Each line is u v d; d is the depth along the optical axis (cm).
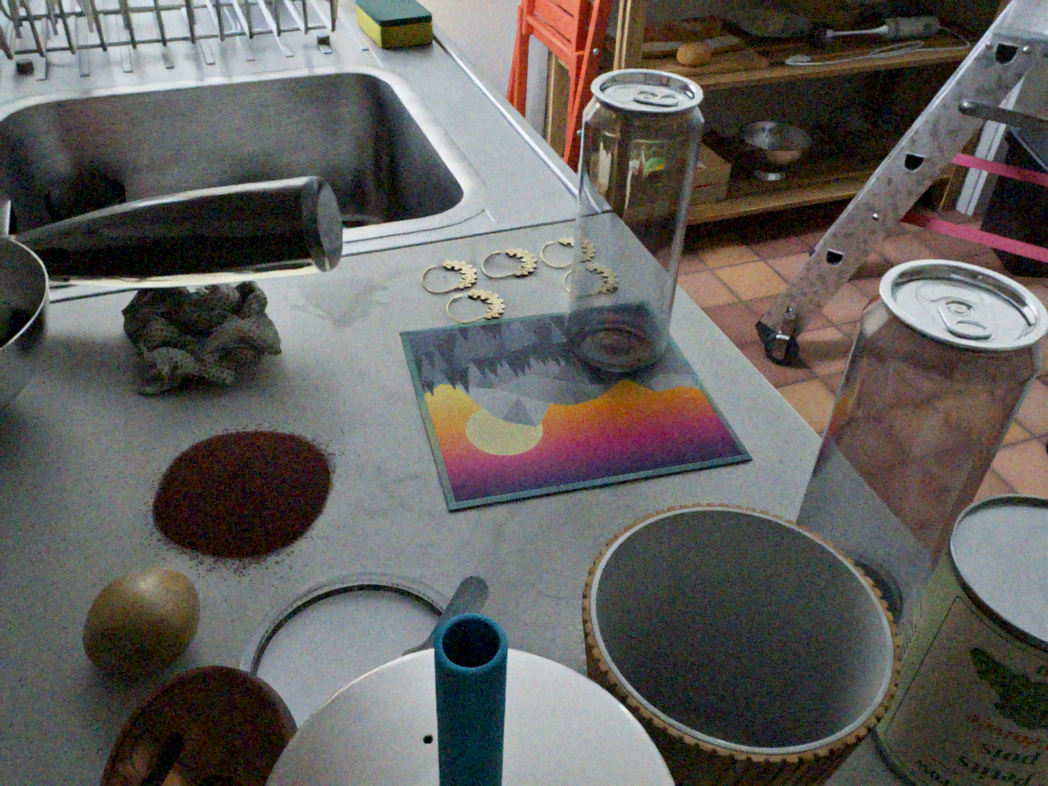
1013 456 188.8
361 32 108.6
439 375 57.7
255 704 33.5
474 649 12.8
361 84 99.4
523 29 229.0
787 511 49.8
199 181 99.6
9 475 50.0
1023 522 34.8
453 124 89.1
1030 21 166.6
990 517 35.0
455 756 13.0
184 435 52.9
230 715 33.8
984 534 34.3
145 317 57.9
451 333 61.2
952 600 33.1
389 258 68.5
